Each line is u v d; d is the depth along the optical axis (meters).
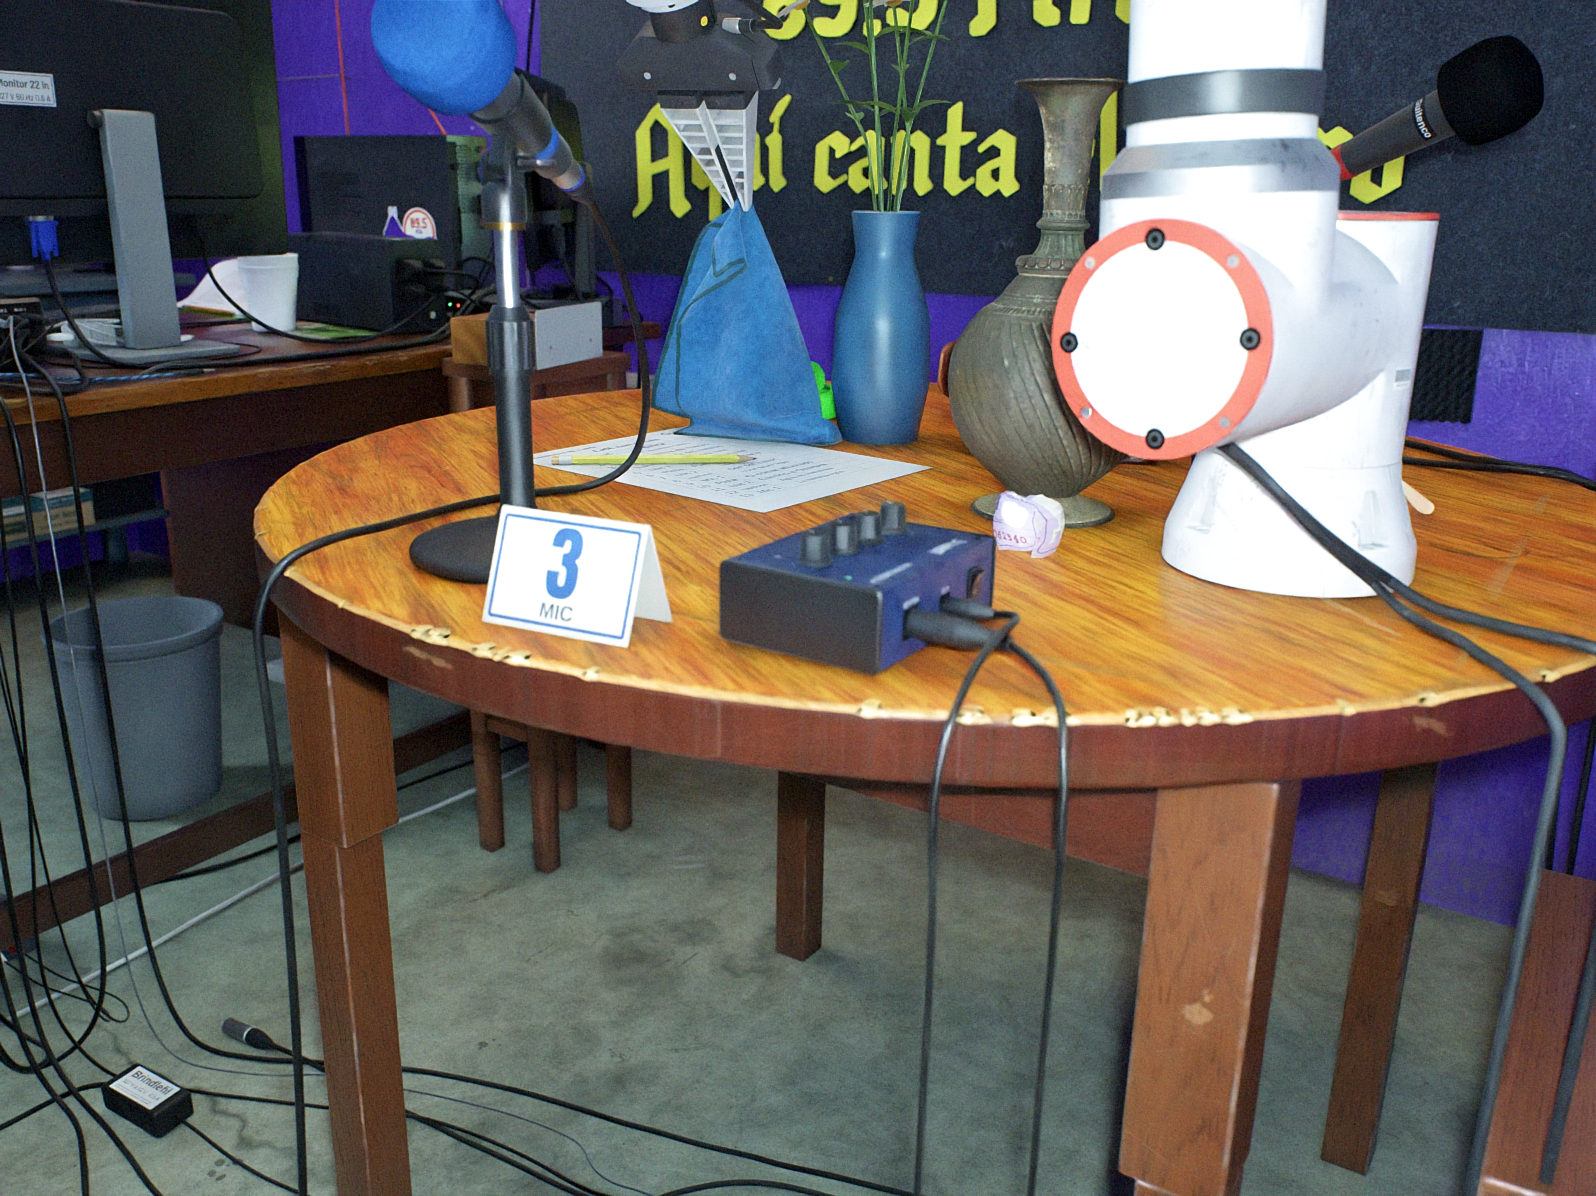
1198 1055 0.669
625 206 2.371
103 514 3.091
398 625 0.702
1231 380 0.629
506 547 0.704
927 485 1.040
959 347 0.918
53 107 1.560
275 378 1.604
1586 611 0.752
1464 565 0.841
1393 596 0.739
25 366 1.566
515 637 0.681
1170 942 0.662
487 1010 1.630
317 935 1.092
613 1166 1.376
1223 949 0.647
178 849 1.693
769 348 1.189
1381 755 0.621
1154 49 0.638
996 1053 1.565
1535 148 1.599
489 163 0.751
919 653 0.668
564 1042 1.572
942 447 1.191
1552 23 1.560
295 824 2.088
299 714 1.031
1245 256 0.614
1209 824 0.636
